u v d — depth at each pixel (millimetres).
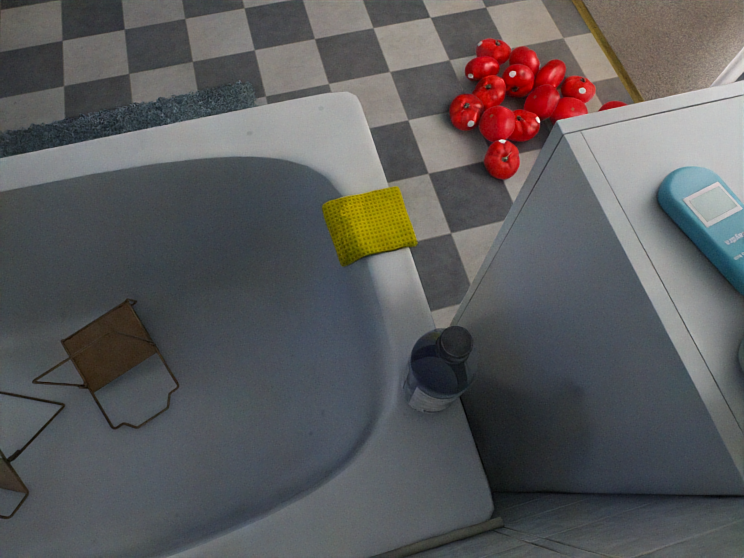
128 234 919
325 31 1645
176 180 817
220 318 1095
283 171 804
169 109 1487
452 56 1608
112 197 823
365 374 820
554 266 574
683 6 1713
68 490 956
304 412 1006
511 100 1538
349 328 883
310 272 1013
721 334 411
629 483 526
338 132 799
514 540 469
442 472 600
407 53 1611
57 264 943
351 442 820
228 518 835
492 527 572
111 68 1572
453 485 595
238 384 1039
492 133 1391
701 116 502
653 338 431
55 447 987
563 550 374
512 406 833
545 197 557
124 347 1020
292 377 1037
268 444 991
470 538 556
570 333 575
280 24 1656
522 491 889
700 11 1704
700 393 392
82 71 1566
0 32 1629
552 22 1674
